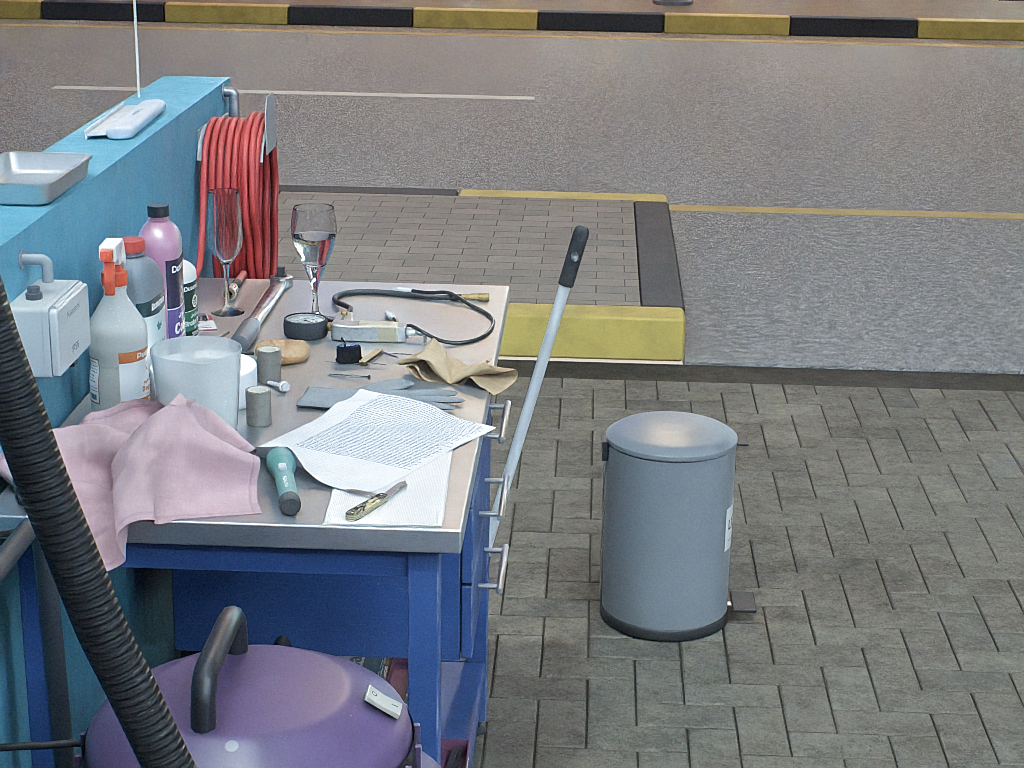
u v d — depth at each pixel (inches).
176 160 131.71
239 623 78.37
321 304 128.14
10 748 77.88
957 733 143.88
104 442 93.16
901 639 159.95
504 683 150.81
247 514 90.45
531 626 161.26
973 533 183.52
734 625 162.10
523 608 164.86
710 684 151.20
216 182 137.29
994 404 223.23
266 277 145.50
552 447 205.82
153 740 65.20
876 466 201.75
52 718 86.05
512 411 217.76
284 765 72.53
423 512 90.92
